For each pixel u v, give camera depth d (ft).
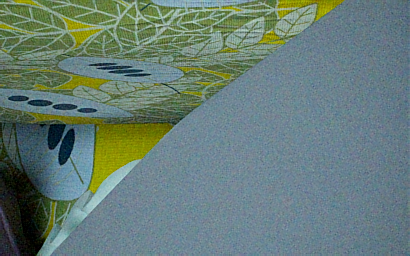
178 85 1.779
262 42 1.436
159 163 0.173
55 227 2.205
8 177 2.574
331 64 0.174
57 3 1.349
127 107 1.956
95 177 2.551
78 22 1.387
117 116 2.056
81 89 1.837
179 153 0.172
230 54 1.502
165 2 1.339
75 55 1.514
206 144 0.169
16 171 2.576
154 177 0.167
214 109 0.185
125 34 1.416
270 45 1.447
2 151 2.596
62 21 1.386
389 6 0.188
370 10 0.192
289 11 1.344
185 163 0.166
